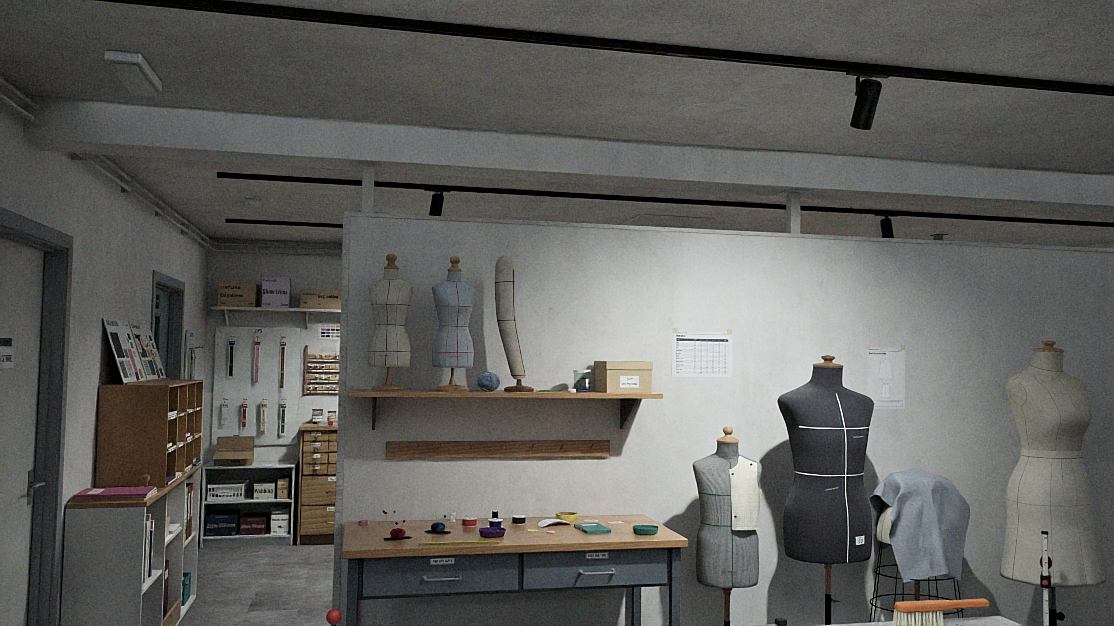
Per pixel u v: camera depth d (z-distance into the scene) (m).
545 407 3.959
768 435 4.191
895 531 3.937
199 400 5.652
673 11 2.547
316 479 7.500
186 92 3.423
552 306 3.986
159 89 3.272
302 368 7.913
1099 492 4.581
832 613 4.224
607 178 4.074
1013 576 3.999
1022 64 2.963
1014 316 4.515
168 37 2.828
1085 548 3.957
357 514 3.761
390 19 2.621
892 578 4.301
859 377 4.309
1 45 2.935
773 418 4.200
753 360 4.190
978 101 3.385
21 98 3.331
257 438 7.785
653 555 3.476
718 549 3.709
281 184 5.254
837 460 3.766
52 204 3.834
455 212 6.179
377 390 3.621
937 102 3.404
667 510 4.065
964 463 4.415
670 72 3.089
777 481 4.191
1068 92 3.262
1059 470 3.981
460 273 3.747
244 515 7.566
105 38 2.849
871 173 4.303
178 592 5.118
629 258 4.076
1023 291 4.533
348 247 3.796
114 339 4.697
